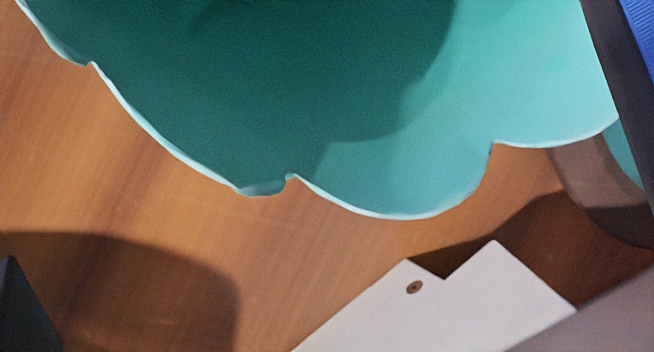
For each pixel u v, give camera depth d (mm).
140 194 358
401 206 246
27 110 340
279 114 267
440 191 250
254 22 306
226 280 373
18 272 92
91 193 352
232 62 282
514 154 398
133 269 362
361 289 390
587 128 255
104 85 347
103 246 357
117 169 353
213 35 293
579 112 259
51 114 343
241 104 264
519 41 283
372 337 372
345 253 385
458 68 284
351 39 302
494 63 281
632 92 71
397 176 254
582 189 393
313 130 264
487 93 274
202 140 238
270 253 376
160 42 272
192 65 270
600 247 418
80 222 353
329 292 386
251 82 276
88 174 351
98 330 362
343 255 385
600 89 261
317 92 280
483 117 268
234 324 377
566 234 412
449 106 273
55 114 344
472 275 372
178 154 225
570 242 413
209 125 247
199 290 371
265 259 376
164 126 230
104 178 353
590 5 78
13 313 89
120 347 366
